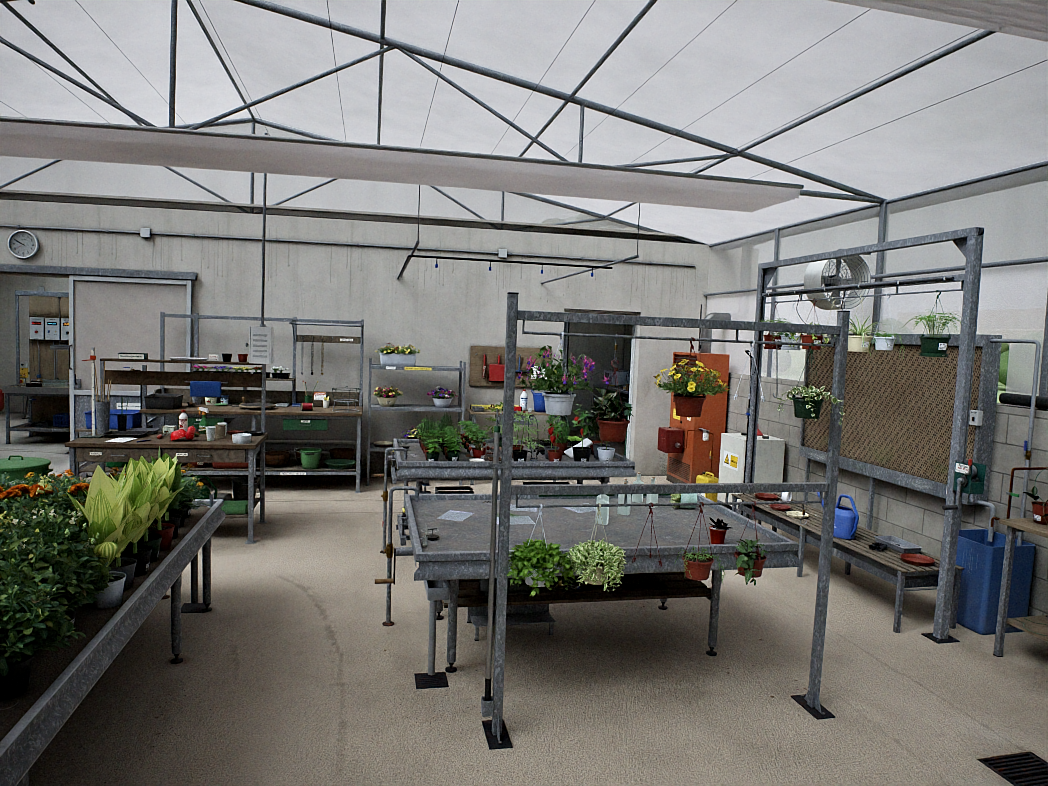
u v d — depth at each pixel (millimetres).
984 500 4762
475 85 5571
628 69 4661
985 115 4097
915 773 2862
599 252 8836
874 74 3964
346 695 3354
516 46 4713
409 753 2905
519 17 4290
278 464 7564
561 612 4502
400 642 3966
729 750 3008
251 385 6203
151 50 5831
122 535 2811
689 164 6245
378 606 4478
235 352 8058
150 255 7788
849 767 2899
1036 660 3965
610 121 5688
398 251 8337
